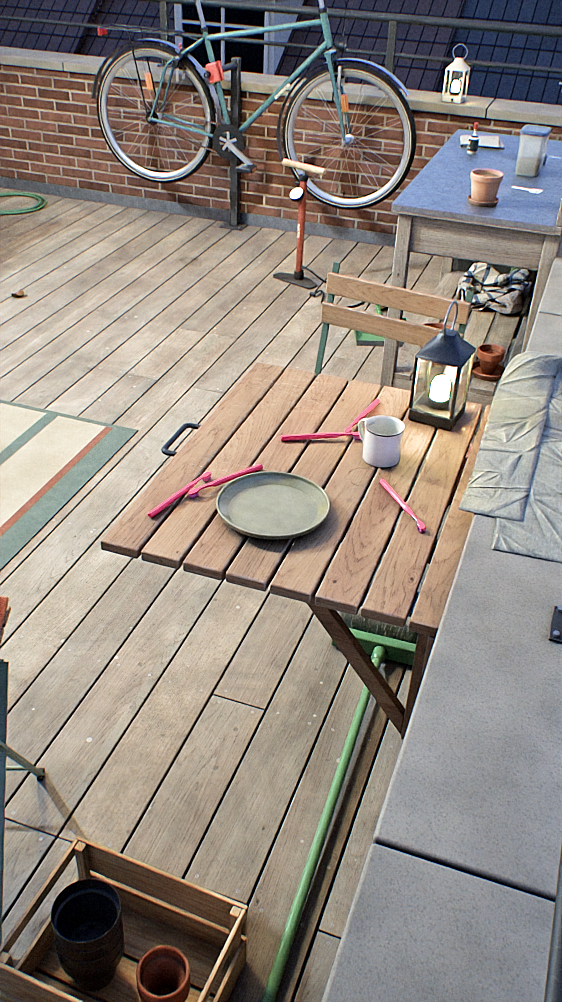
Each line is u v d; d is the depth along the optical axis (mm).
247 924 1795
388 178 4933
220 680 2355
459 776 1149
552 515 1628
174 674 2345
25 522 2853
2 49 5448
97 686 2302
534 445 1823
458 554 1593
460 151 3397
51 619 2499
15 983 1540
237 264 4808
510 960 955
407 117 4398
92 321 4140
